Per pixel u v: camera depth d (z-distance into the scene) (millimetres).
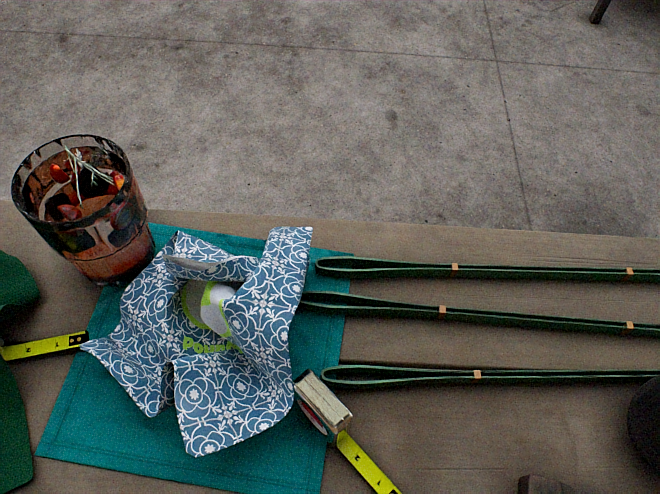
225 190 1581
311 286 476
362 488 390
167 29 1972
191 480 385
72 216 375
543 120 1811
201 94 1794
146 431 402
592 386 440
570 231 1564
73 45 1900
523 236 519
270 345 369
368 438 409
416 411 422
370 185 1619
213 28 1988
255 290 375
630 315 478
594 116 1836
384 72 1900
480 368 446
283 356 368
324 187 1606
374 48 1970
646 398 385
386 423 416
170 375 384
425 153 1700
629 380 441
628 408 412
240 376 411
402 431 413
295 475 391
